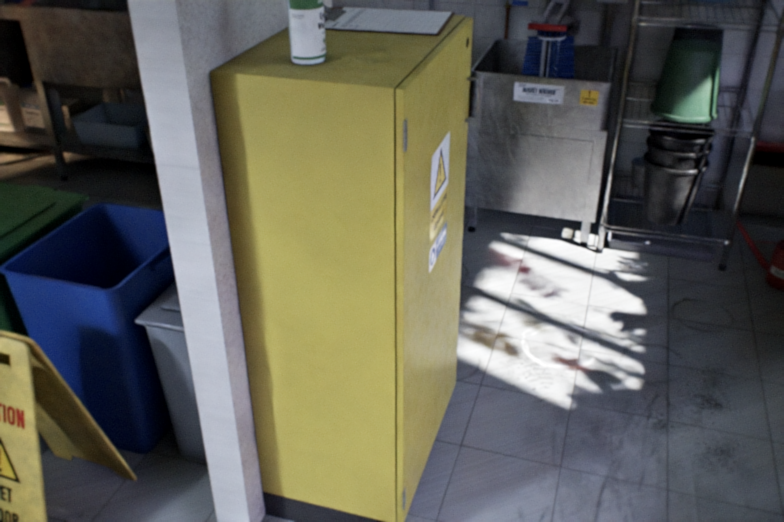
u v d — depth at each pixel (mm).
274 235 1665
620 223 3632
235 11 1585
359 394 1818
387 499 1967
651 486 2231
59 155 4023
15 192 2487
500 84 3160
